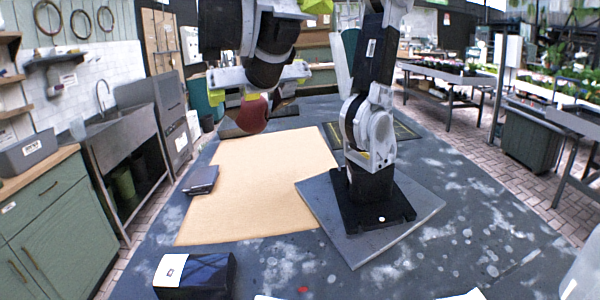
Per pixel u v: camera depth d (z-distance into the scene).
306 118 0.869
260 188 0.465
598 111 1.111
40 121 0.921
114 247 1.199
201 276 0.237
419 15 12.270
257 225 0.364
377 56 0.296
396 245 0.300
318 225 0.357
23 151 0.622
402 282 0.244
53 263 0.656
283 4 0.197
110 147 1.273
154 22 2.536
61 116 1.130
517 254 0.226
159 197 2.045
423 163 0.495
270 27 0.208
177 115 2.442
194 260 0.258
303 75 0.329
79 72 1.320
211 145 0.705
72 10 1.156
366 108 0.309
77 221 0.894
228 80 0.272
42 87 0.930
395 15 0.288
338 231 0.329
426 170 0.467
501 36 2.047
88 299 0.871
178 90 2.554
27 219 0.555
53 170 0.758
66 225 0.801
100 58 1.595
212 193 0.455
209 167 0.519
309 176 0.494
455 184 0.405
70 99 1.228
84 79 1.390
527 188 1.568
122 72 1.978
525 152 1.829
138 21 2.232
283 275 0.275
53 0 0.936
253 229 0.356
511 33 9.160
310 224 0.360
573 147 1.045
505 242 0.252
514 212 0.298
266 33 0.216
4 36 0.538
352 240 0.310
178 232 0.347
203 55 0.193
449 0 12.086
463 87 5.927
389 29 0.284
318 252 0.307
